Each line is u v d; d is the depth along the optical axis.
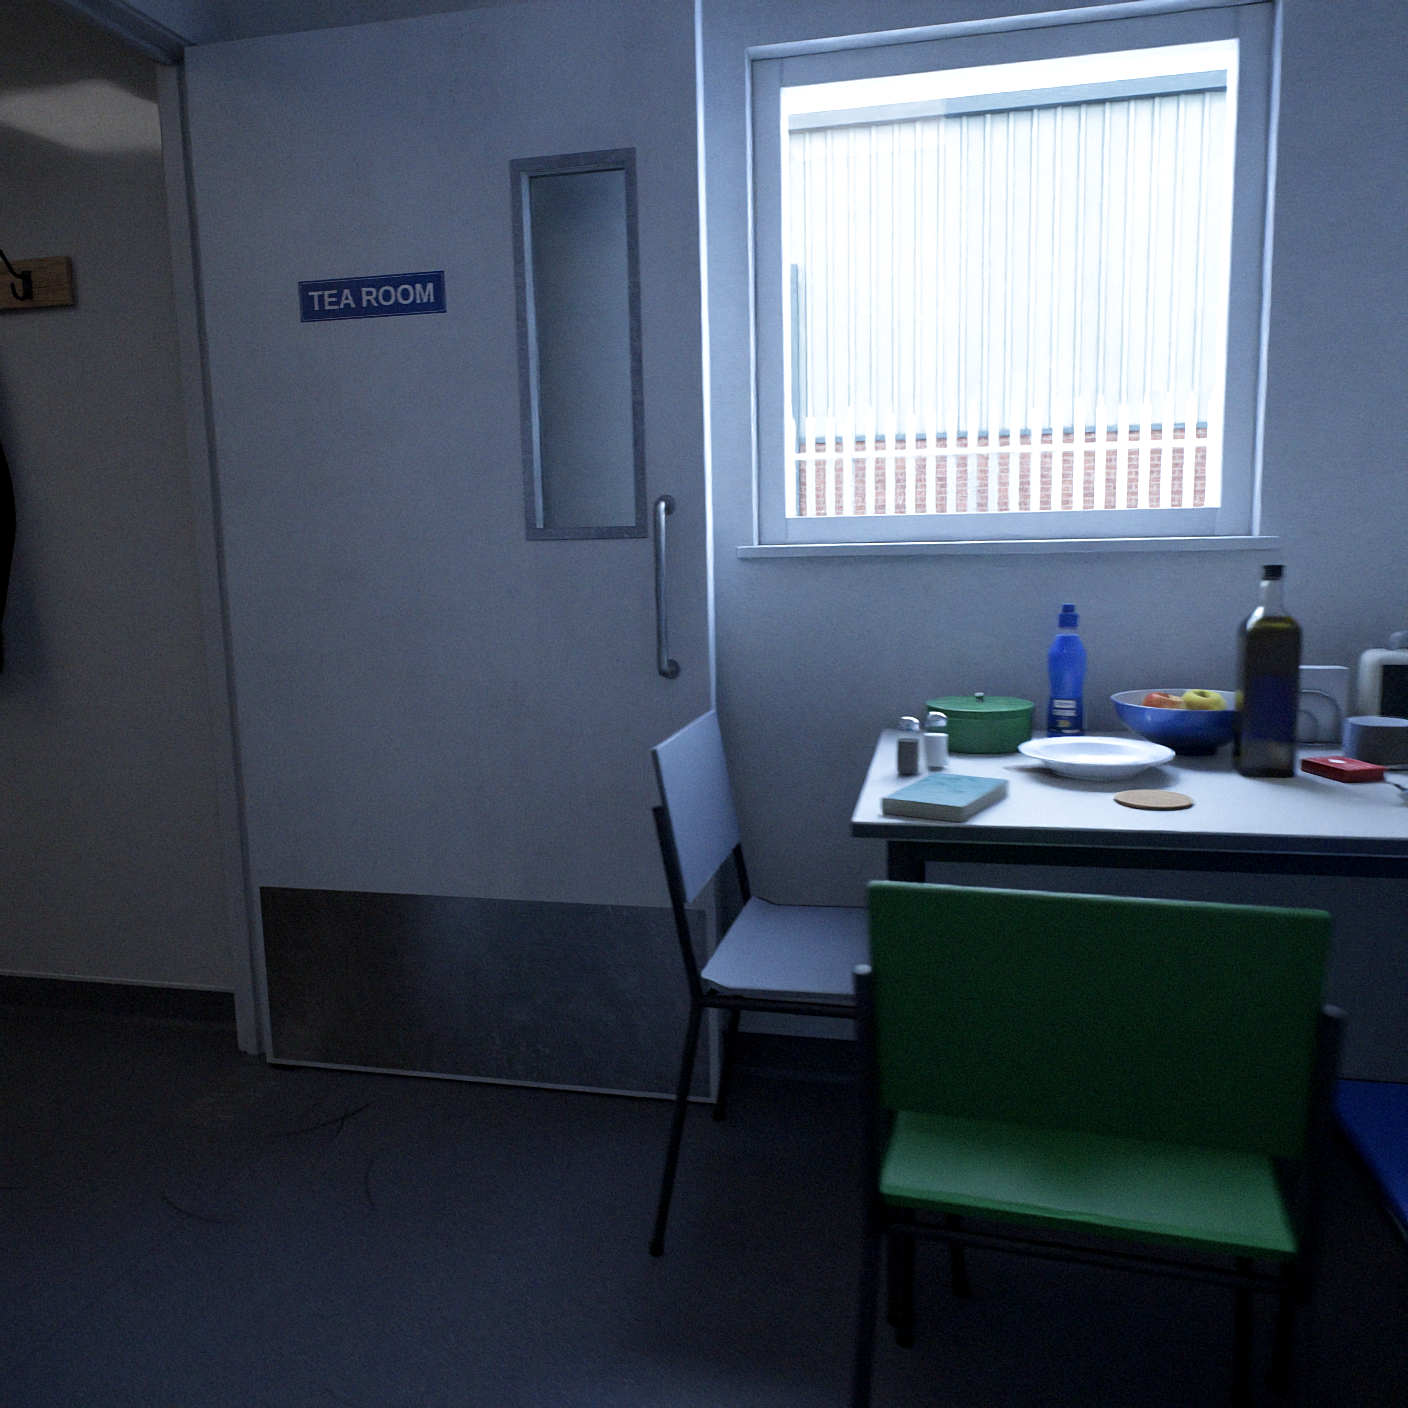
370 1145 2.164
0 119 2.485
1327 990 2.138
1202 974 0.991
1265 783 1.660
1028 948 1.029
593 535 2.159
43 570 2.626
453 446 2.198
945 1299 1.698
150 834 2.665
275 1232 1.899
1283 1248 1.074
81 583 2.609
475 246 2.132
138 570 2.571
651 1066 2.293
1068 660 1.985
